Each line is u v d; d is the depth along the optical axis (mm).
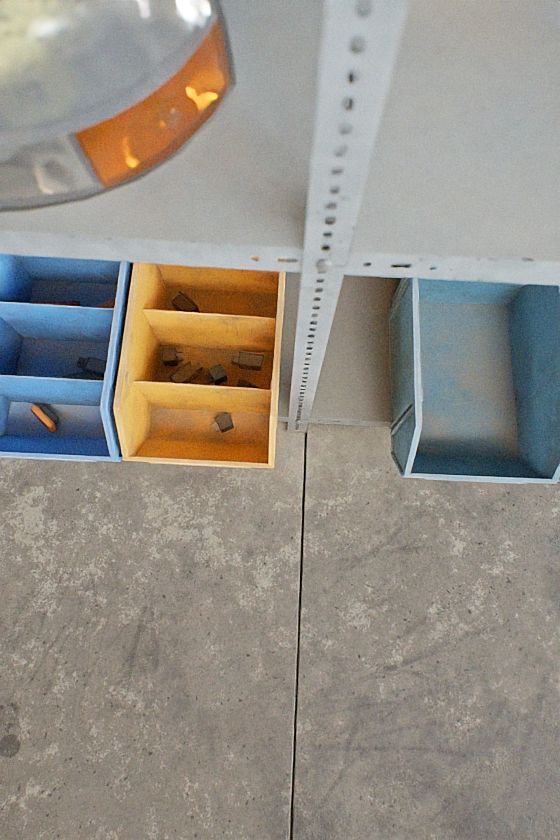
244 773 962
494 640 1029
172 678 1001
